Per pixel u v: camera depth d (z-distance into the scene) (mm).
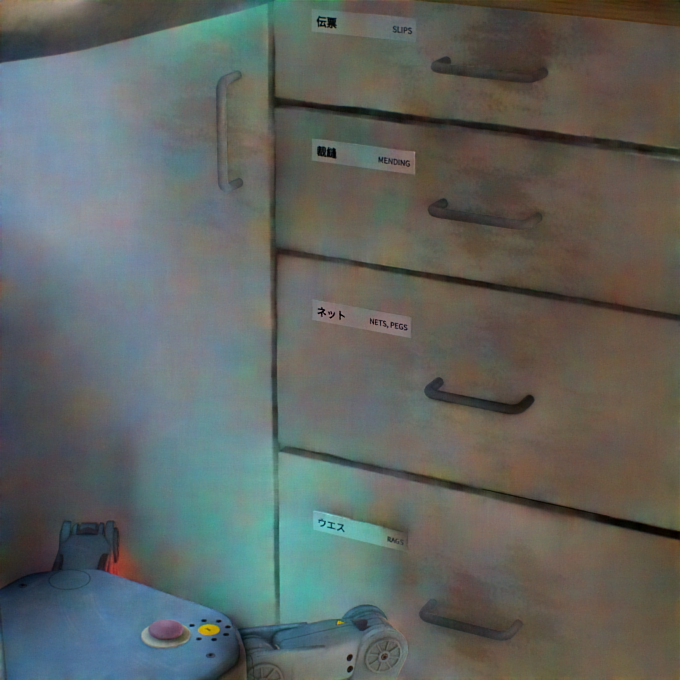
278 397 1808
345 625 1732
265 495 1856
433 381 1698
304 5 1646
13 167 1875
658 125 1520
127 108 1779
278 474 1841
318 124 1681
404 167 1642
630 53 1511
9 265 1922
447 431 1725
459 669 1812
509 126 1588
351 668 1714
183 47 1724
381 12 1611
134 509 1950
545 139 1584
